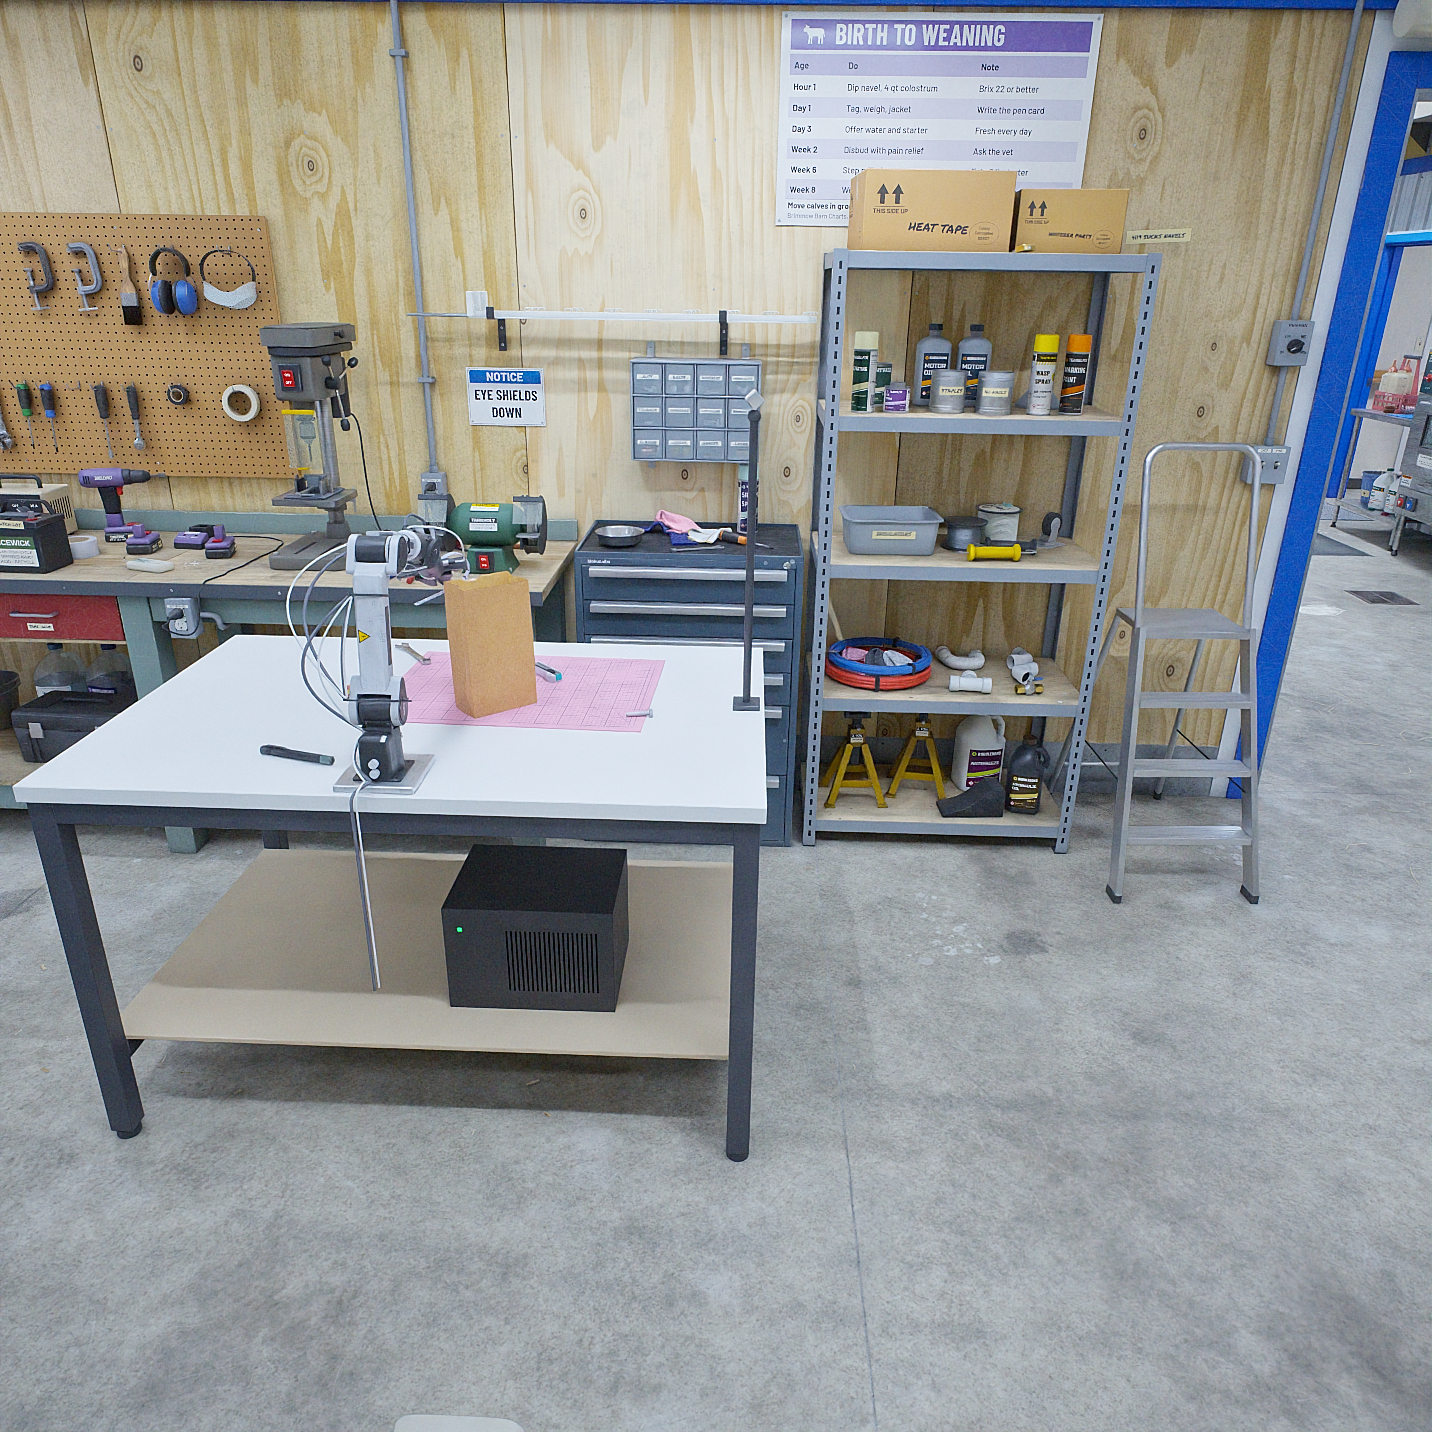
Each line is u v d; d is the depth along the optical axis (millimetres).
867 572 3108
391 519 3535
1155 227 3149
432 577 2258
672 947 2516
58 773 1972
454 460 3485
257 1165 2183
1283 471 3348
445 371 3379
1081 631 3628
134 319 3292
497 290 3282
